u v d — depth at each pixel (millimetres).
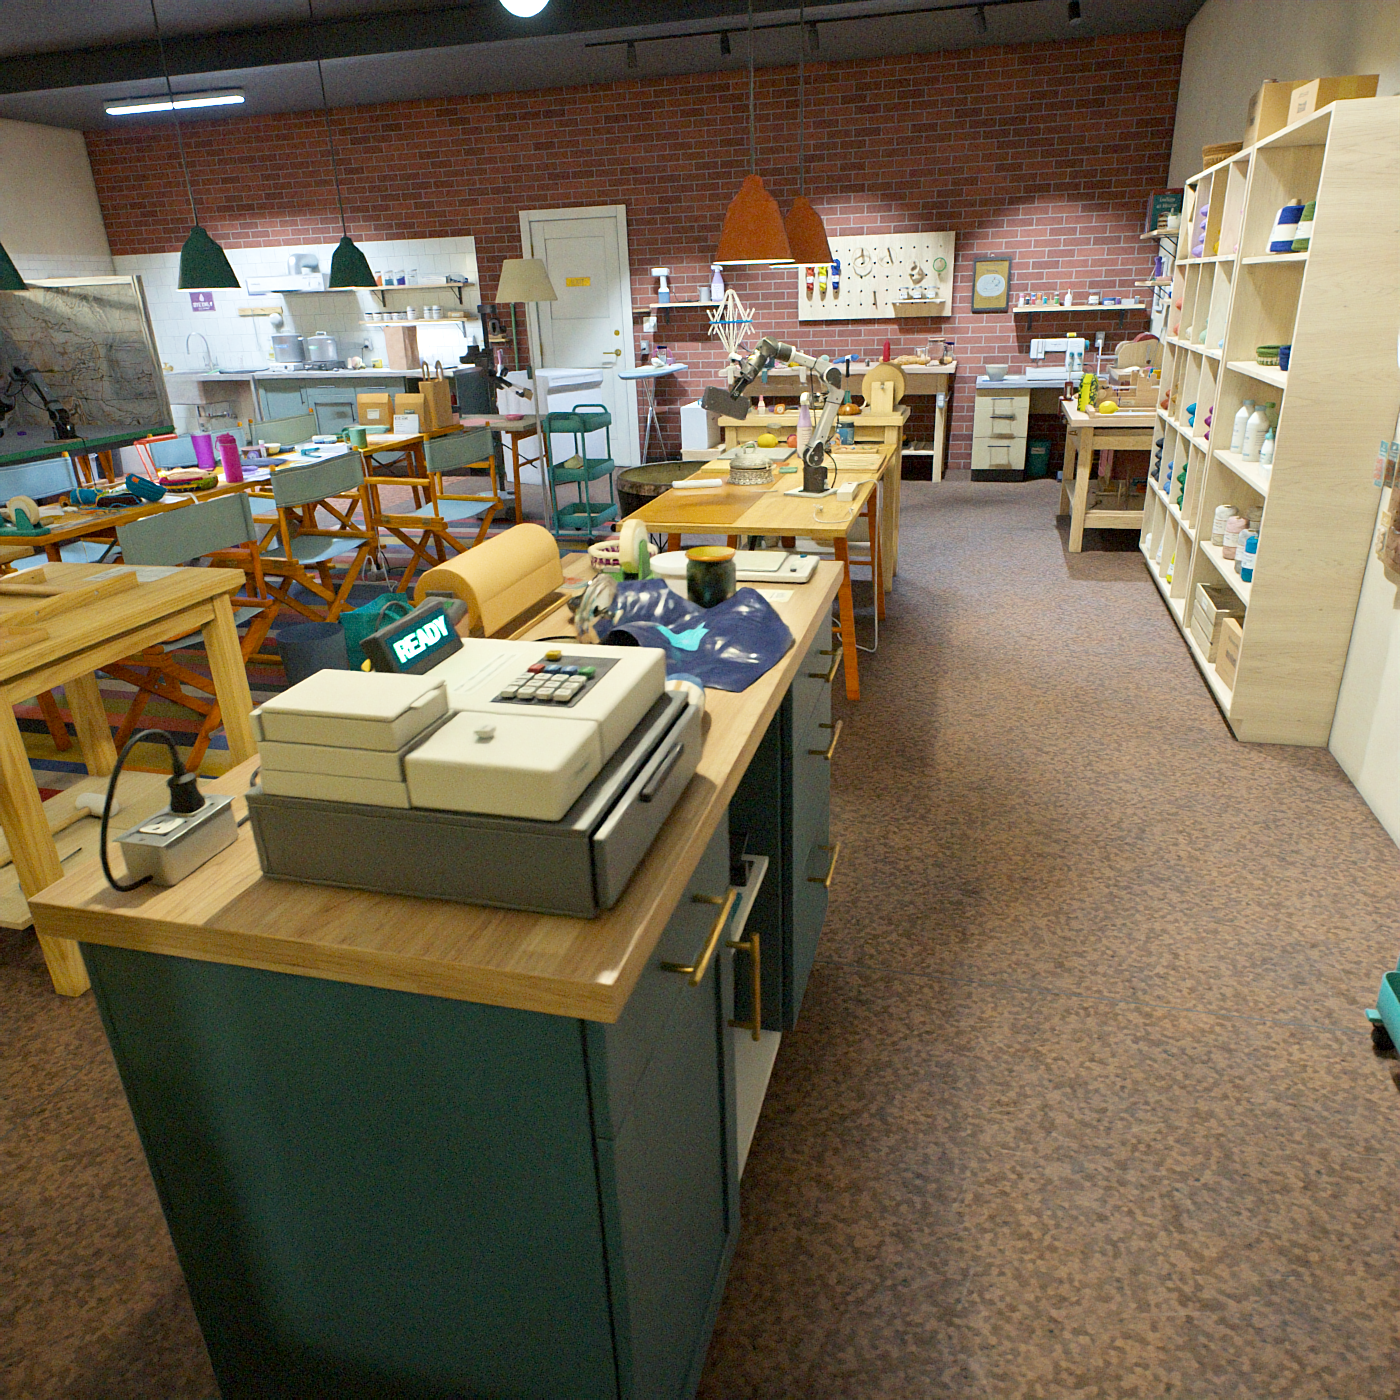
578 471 6134
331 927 917
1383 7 3240
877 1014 2161
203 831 1024
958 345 8033
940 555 5778
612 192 8278
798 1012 2010
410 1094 968
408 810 912
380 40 5980
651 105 7963
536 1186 970
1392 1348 1456
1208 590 4017
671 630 1679
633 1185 991
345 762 913
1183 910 2475
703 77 7796
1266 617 3191
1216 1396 1402
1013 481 7820
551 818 877
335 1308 1132
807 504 3540
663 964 1034
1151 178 7294
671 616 1702
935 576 5369
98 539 4736
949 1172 1771
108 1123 1948
